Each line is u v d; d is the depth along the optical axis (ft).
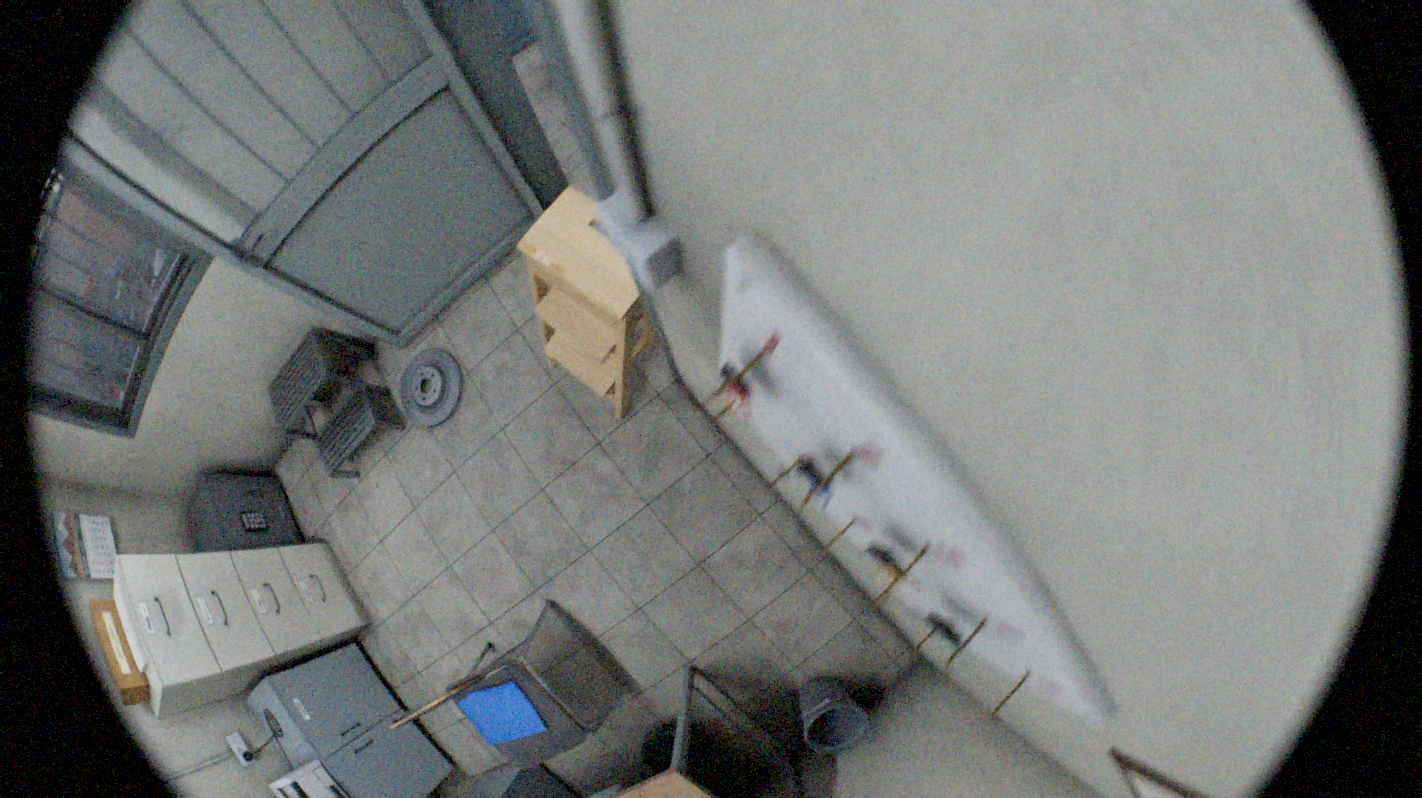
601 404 5.566
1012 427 0.529
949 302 0.499
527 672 3.510
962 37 0.241
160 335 1.981
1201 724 0.229
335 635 3.812
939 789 2.448
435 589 4.937
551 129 6.550
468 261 5.579
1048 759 1.870
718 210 0.919
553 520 5.232
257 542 3.772
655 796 2.380
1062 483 0.482
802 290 0.821
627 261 1.554
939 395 0.662
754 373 1.402
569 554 5.141
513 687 3.346
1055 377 0.400
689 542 5.208
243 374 3.598
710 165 0.792
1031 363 0.426
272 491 4.742
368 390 5.084
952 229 0.413
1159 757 0.382
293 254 3.060
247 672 2.053
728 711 4.673
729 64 0.510
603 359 4.171
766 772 4.386
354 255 3.840
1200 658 0.257
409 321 5.482
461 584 4.980
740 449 5.229
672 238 1.333
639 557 5.155
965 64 0.259
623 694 4.709
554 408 5.546
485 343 5.726
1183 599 0.294
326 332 4.673
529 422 5.501
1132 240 0.226
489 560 5.079
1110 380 0.322
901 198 0.450
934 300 0.523
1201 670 0.253
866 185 0.485
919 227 0.458
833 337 0.802
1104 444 0.370
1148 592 0.370
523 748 3.214
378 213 3.727
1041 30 0.181
